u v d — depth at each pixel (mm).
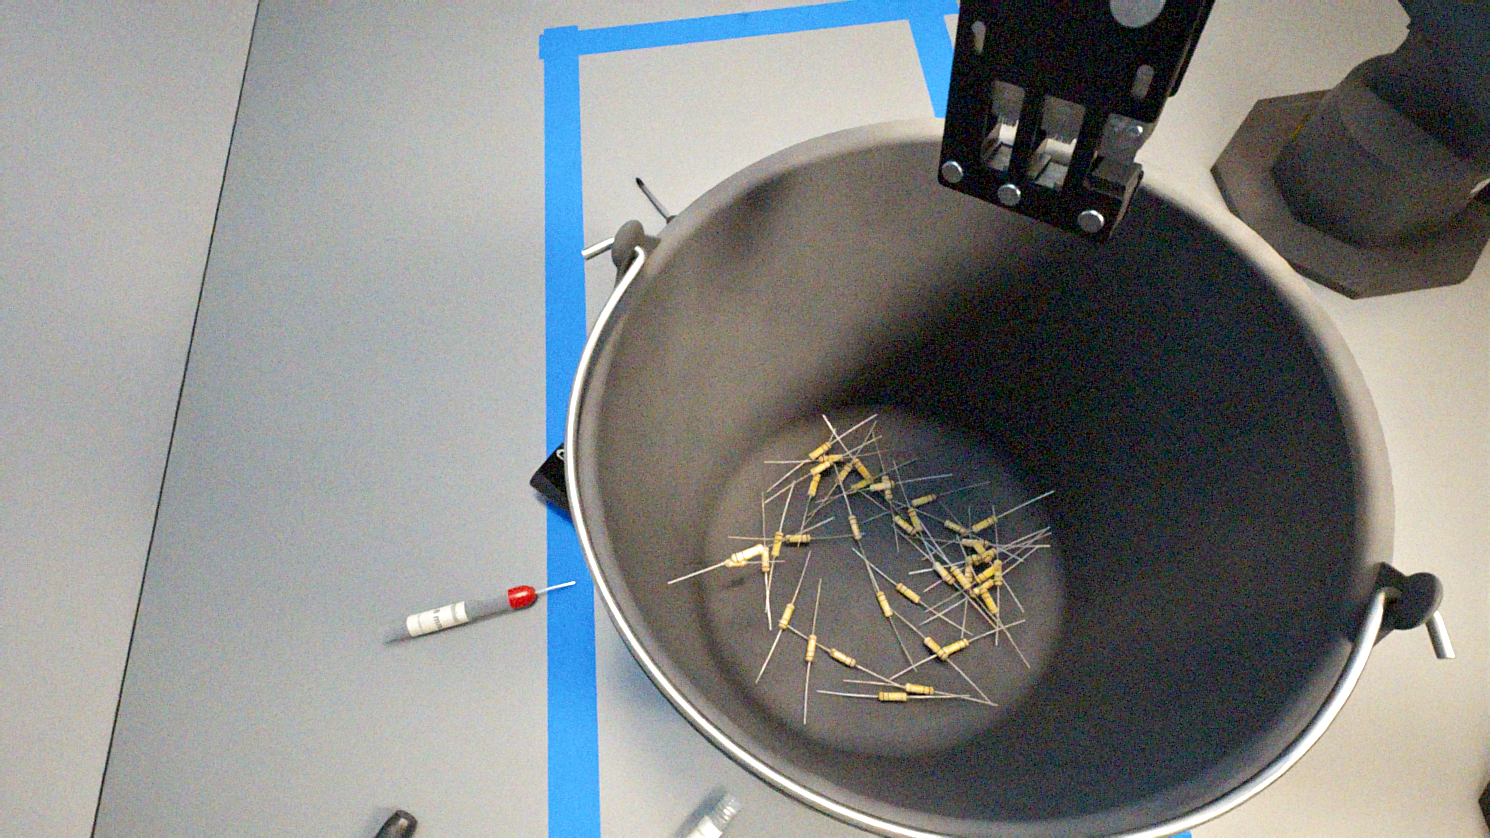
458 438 582
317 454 584
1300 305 289
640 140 683
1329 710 225
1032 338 428
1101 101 210
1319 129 570
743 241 351
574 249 642
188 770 502
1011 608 505
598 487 279
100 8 572
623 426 325
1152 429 389
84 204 538
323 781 495
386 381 604
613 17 743
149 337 584
